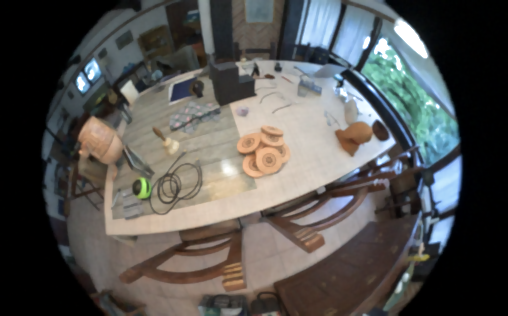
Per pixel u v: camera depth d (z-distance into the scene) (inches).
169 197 16.10
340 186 26.86
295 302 18.21
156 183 17.03
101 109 57.70
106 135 11.31
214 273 9.35
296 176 18.55
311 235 9.41
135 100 26.18
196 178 17.80
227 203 16.56
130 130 21.83
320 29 42.17
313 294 18.82
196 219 15.27
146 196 14.62
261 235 40.51
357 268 19.31
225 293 29.60
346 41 40.71
